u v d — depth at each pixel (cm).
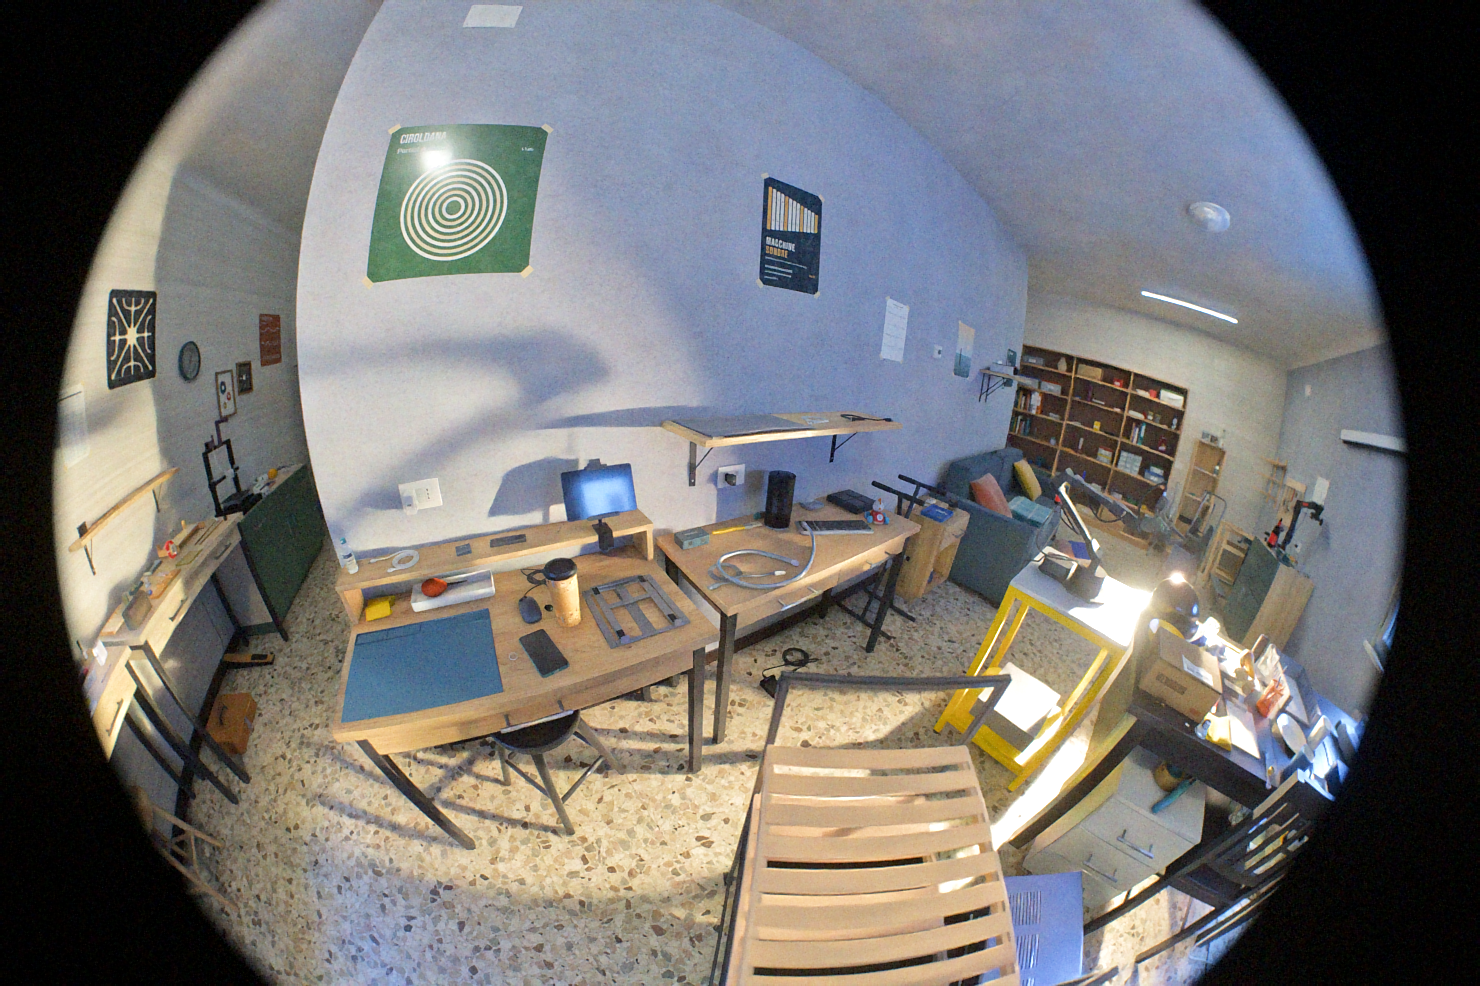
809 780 37.4
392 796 73.5
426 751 97.5
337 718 42.0
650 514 128.3
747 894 32.2
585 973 41.2
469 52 40.2
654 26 61.2
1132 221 117.5
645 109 76.5
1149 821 31.1
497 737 77.5
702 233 103.7
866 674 166.4
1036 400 389.4
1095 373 315.2
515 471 97.6
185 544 48.9
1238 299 91.2
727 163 97.7
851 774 115.9
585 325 95.5
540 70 54.8
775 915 21.6
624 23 56.6
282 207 94.0
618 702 144.1
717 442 101.0
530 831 82.8
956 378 226.8
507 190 68.6
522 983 31.7
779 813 33.2
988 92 82.4
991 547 209.1
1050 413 378.9
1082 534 94.9
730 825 97.1
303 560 159.2
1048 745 84.5
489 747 109.5
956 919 52.2
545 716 67.5
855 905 21.8
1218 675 35.2
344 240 48.2
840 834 40.7
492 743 111.6
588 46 56.8
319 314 51.1
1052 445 380.2
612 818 94.7
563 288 88.2
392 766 51.0
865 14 59.8
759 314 126.0
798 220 120.3
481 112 53.5
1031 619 197.5
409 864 53.4
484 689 62.6
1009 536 198.1
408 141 46.2
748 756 124.8
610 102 70.5
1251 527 157.5
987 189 175.1
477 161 60.3
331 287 50.8
